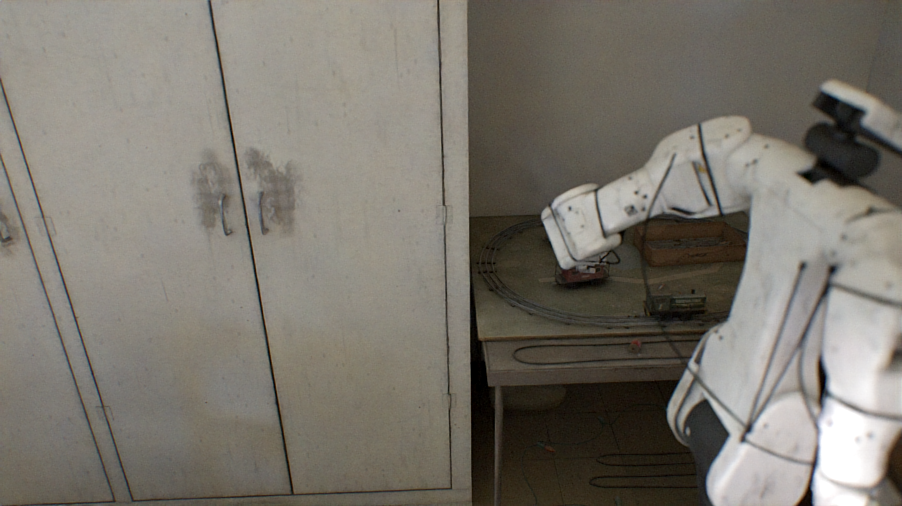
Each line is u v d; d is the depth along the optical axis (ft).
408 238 5.881
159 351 6.316
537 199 7.976
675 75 7.378
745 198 3.974
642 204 4.110
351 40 5.126
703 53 7.282
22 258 5.844
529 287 6.608
